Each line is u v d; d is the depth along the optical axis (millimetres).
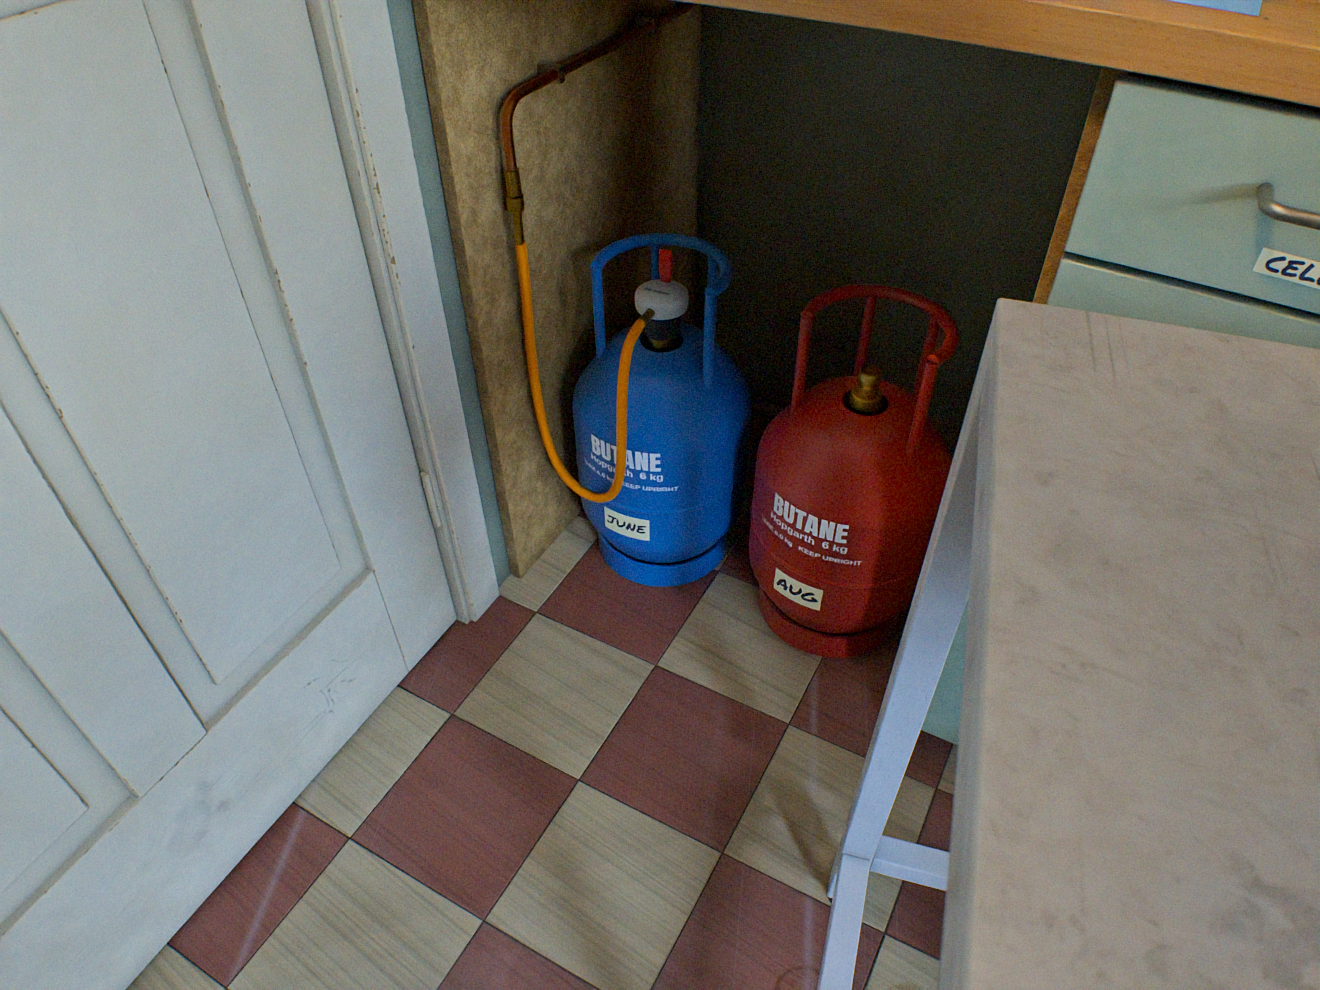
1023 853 262
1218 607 330
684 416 1133
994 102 1168
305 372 883
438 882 1019
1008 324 476
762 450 1126
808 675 1230
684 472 1166
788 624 1242
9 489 644
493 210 1006
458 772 1124
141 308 702
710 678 1228
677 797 1097
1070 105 1124
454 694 1210
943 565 601
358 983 935
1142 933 243
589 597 1337
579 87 1074
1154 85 558
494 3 892
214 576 864
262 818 1039
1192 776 279
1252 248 584
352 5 749
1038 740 290
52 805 772
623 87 1162
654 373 1130
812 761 1132
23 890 776
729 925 982
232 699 945
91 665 759
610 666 1244
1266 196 540
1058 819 269
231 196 748
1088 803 273
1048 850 262
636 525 1234
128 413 722
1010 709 299
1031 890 253
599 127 1143
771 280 1515
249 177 744
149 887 905
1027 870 258
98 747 792
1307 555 350
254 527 891
